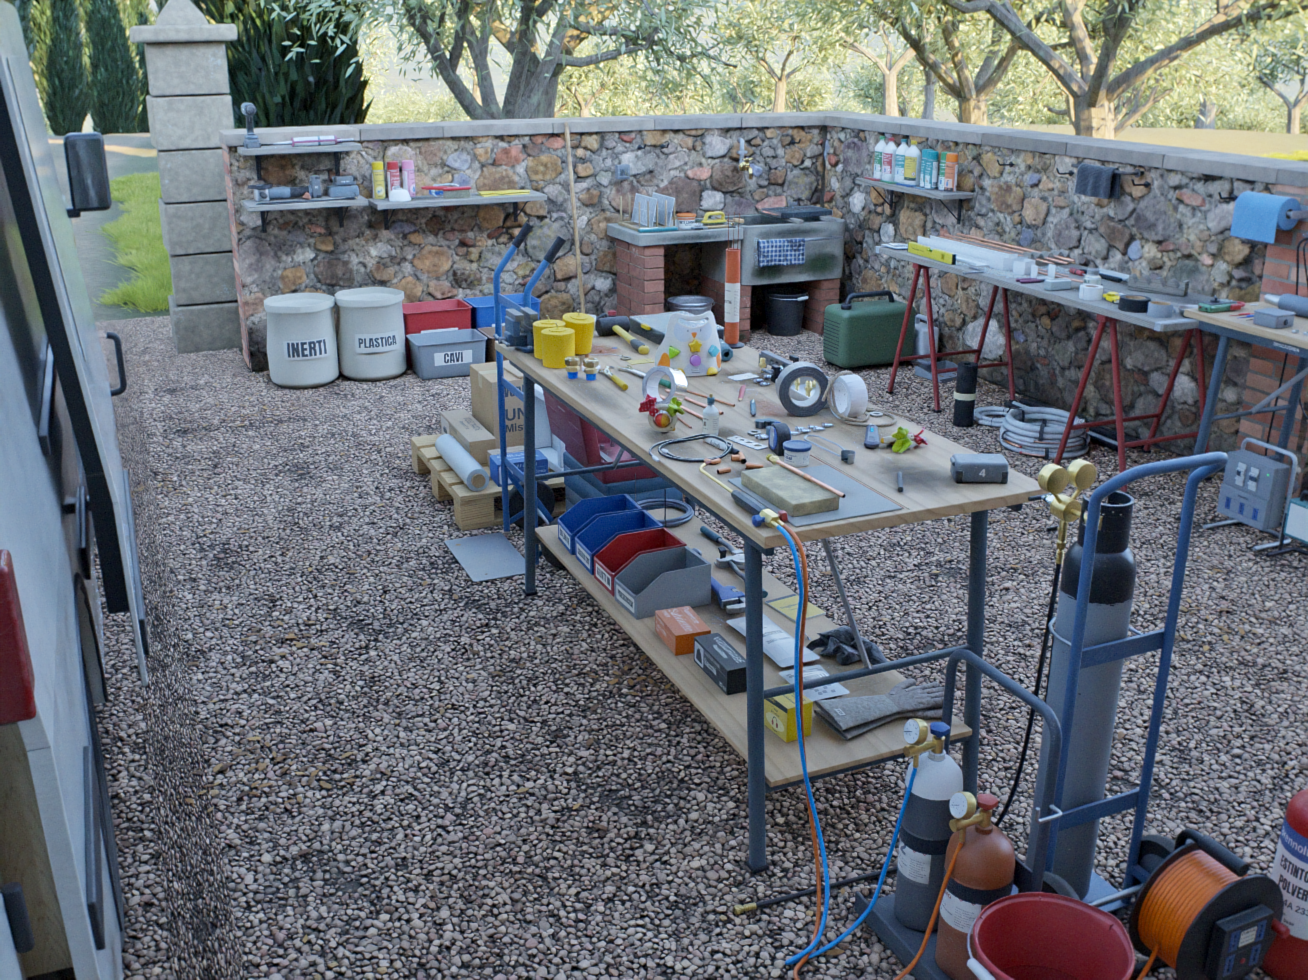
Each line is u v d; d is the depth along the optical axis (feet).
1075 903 7.552
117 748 10.827
